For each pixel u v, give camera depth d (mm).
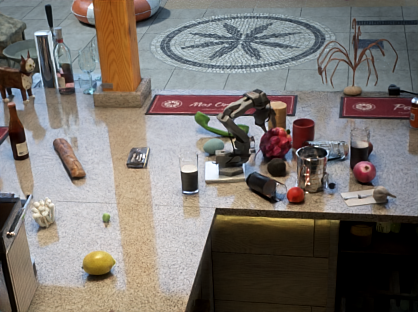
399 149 2936
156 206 2709
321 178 2689
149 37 7176
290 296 2846
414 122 3054
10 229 2097
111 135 3225
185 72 6366
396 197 2644
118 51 3363
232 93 3508
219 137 3136
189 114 3339
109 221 2647
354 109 3258
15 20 5939
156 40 7084
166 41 7040
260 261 2791
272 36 6949
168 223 2609
